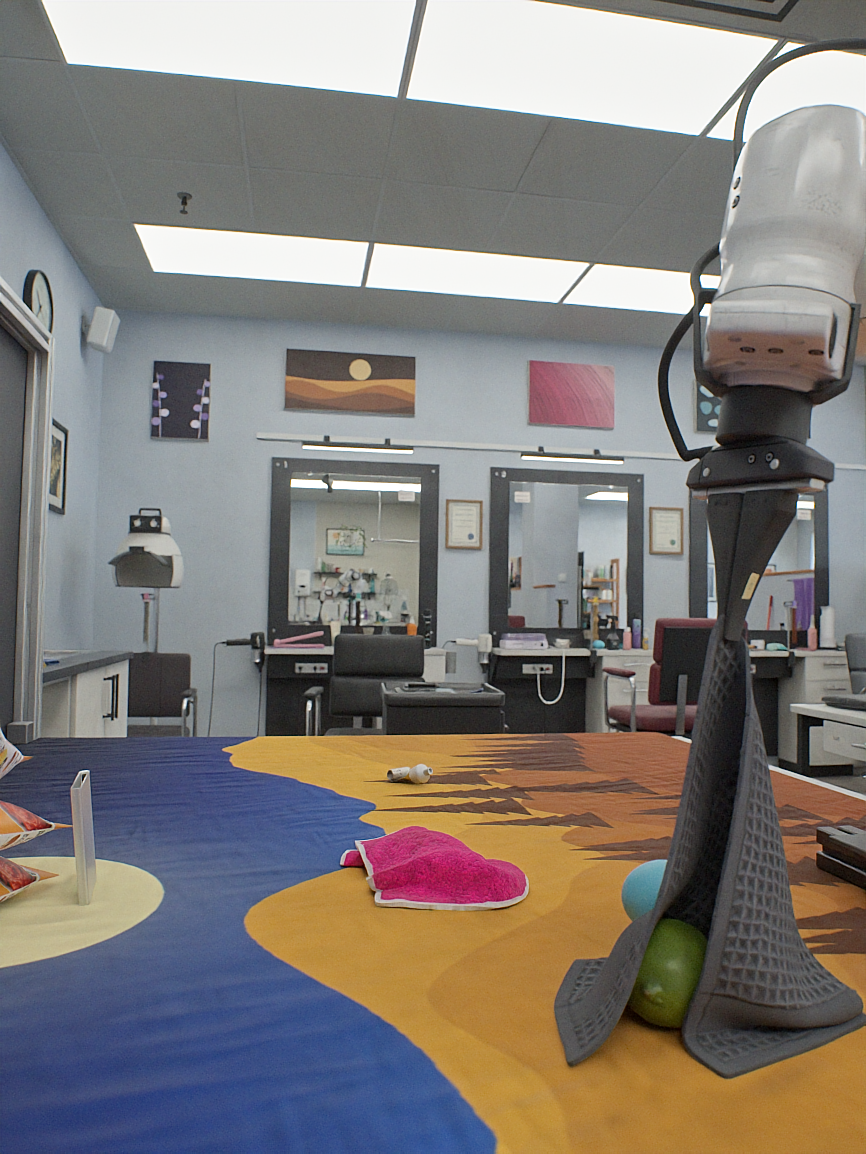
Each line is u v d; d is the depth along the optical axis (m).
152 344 5.174
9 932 0.611
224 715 5.154
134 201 3.771
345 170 3.495
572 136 3.212
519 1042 0.469
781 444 0.473
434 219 3.931
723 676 0.509
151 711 4.491
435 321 5.332
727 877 0.460
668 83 2.850
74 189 3.656
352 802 1.070
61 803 1.028
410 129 3.184
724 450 0.519
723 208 3.759
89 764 1.291
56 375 4.164
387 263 4.422
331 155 3.378
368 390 5.366
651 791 1.161
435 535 5.403
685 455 0.571
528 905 0.697
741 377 0.490
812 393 0.480
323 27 2.598
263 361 5.288
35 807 1.003
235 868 0.784
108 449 5.102
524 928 0.645
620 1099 0.412
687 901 0.531
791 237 0.474
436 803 1.072
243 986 0.535
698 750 0.488
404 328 5.456
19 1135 0.371
